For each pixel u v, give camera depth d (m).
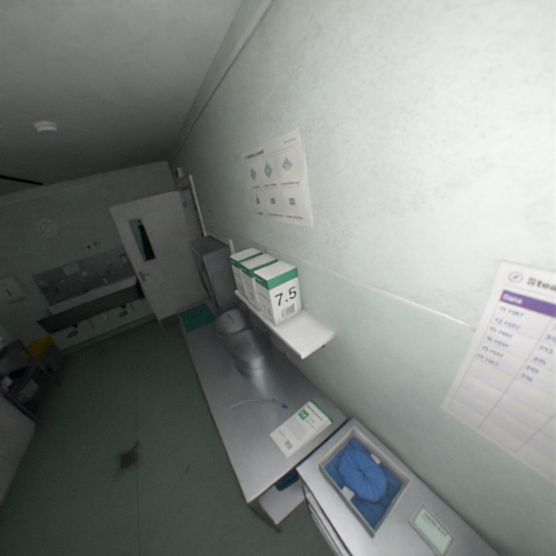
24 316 2.393
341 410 0.915
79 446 1.549
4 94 0.607
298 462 0.731
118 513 1.116
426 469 0.542
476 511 0.420
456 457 0.437
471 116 0.243
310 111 0.487
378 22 0.284
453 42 0.224
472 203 0.283
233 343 1.238
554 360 0.237
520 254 0.249
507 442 0.318
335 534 0.646
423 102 0.285
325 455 0.639
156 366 2.421
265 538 0.968
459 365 0.378
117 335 3.143
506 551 0.370
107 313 3.018
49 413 1.879
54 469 1.373
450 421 0.428
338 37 0.348
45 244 2.351
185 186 2.271
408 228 0.393
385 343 0.549
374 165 0.406
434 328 0.407
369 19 0.292
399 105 0.317
